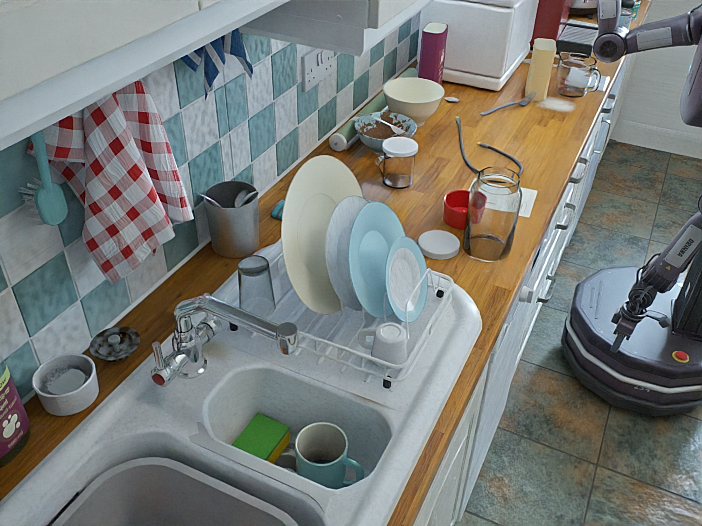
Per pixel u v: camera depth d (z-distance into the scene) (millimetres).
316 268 1148
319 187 1148
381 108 1863
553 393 2296
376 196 1552
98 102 908
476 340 1184
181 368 1056
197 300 994
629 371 2110
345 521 899
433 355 1142
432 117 1886
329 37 1146
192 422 1032
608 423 2201
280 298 1249
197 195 1322
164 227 1029
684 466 2079
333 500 932
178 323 1038
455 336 1164
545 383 2331
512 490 1995
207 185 1344
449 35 1982
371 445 1097
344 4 1102
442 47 1944
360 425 1093
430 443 1008
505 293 1287
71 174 991
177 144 1220
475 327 1196
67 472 950
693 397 2144
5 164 902
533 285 1791
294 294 1259
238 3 779
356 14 1102
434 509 1273
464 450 1459
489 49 1953
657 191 3358
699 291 2056
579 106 1962
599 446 2128
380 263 1180
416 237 1427
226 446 1000
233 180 1431
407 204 1528
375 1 1078
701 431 2186
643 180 3440
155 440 1021
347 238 1165
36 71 527
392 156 1512
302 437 1064
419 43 2037
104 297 1158
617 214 3185
